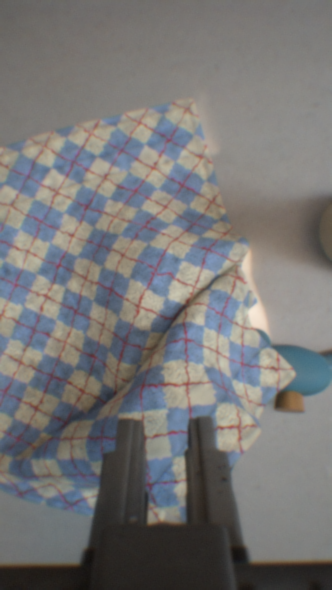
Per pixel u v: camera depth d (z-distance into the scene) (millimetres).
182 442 317
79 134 437
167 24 444
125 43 444
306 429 420
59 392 424
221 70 440
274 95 437
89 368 421
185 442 317
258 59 440
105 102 442
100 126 437
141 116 436
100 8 447
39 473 377
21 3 450
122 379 396
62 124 442
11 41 448
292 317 425
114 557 105
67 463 354
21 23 449
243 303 383
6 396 426
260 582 120
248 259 430
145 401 319
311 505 416
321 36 439
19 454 403
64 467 357
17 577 124
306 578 121
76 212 432
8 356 428
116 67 443
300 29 440
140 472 173
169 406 317
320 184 431
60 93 444
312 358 390
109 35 445
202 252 373
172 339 344
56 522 422
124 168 433
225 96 439
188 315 356
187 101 435
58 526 422
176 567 102
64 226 432
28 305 429
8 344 428
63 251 428
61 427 415
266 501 417
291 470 418
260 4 442
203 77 440
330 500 416
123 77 443
